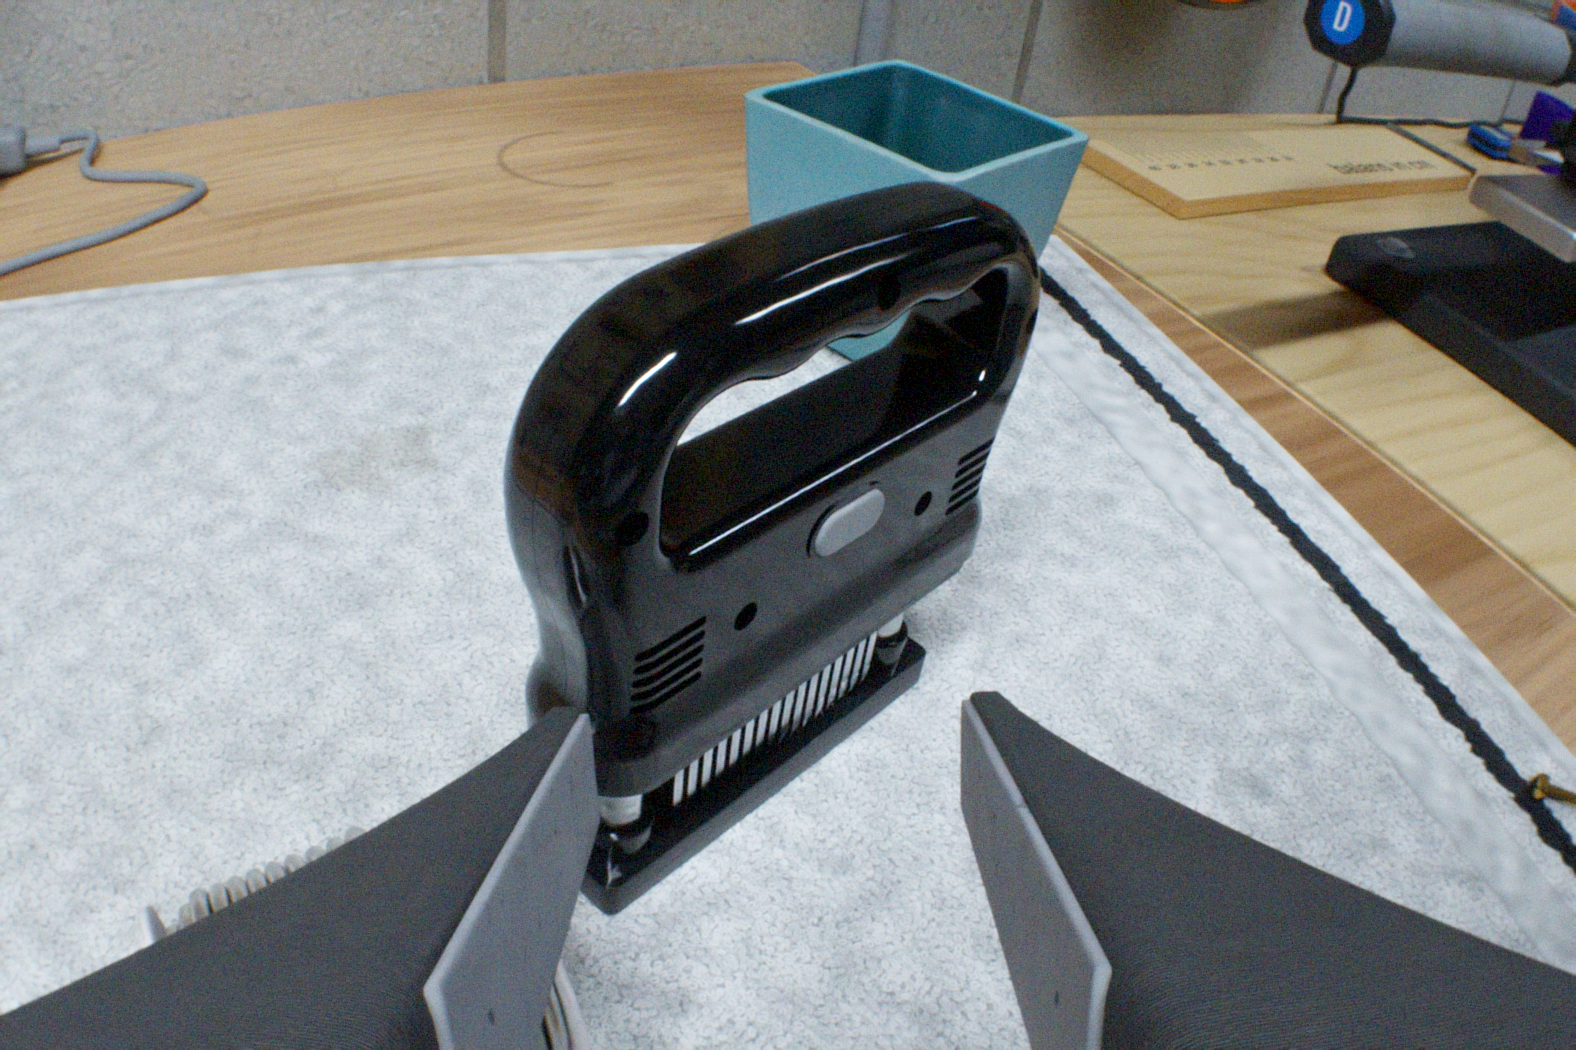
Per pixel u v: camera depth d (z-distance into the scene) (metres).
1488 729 0.306
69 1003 0.066
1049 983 0.088
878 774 0.271
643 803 0.227
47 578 0.282
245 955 0.075
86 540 0.295
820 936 0.235
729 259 0.170
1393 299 0.646
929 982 0.229
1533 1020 0.058
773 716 0.249
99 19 0.489
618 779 0.197
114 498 0.310
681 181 0.538
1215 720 0.297
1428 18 0.363
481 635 0.290
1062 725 0.290
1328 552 0.363
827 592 0.219
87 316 0.386
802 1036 0.217
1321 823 0.273
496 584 0.305
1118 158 0.752
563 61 0.643
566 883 0.118
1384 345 0.622
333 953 0.076
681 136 0.585
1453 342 0.617
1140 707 0.298
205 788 0.240
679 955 0.227
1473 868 0.265
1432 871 0.264
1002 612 0.321
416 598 0.297
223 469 0.327
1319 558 0.360
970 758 0.130
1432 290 0.626
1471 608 0.356
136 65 0.516
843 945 0.234
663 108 0.616
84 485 0.313
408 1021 0.071
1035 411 0.406
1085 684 0.302
